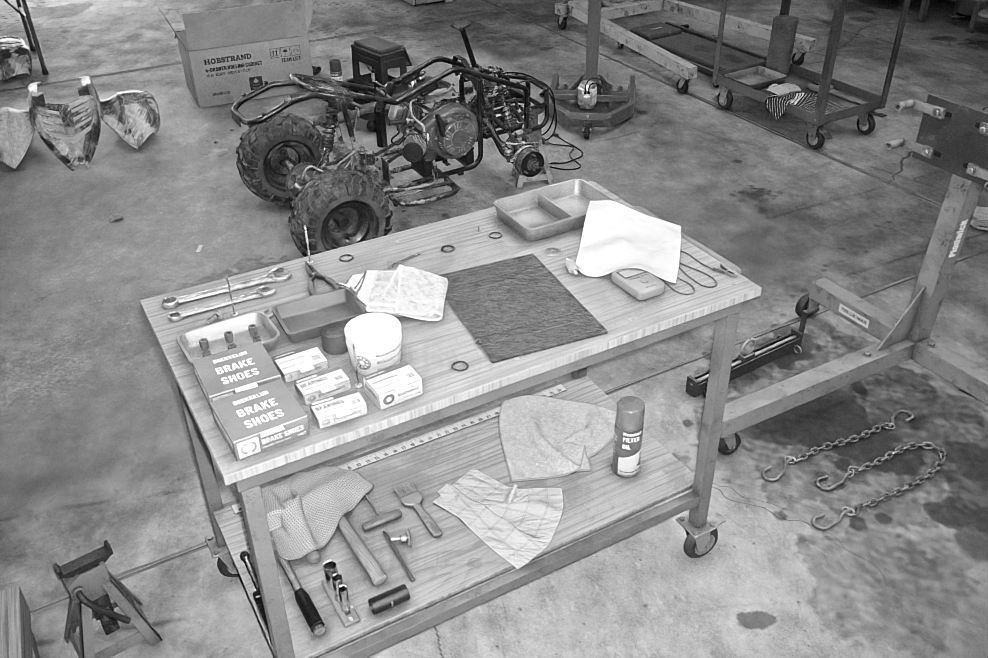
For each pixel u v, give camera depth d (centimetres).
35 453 271.2
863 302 300.5
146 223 391.5
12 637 196.1
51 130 437.9
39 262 365.2
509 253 200.8
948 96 495.3
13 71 539.9
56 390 296.1
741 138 455.3
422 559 202.3
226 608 223.1
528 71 544.6
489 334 174.4
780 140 452.2
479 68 379.8
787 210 390.4
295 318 180.4
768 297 334.1
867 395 286.3
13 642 195.0
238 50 496.8
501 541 206.0
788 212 388.9
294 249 370.5
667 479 221.7
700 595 223.6
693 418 278.6
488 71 394.3
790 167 426.0
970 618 217.2
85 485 259.6
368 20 638.5
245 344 173.6
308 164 372.2
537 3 666.2
